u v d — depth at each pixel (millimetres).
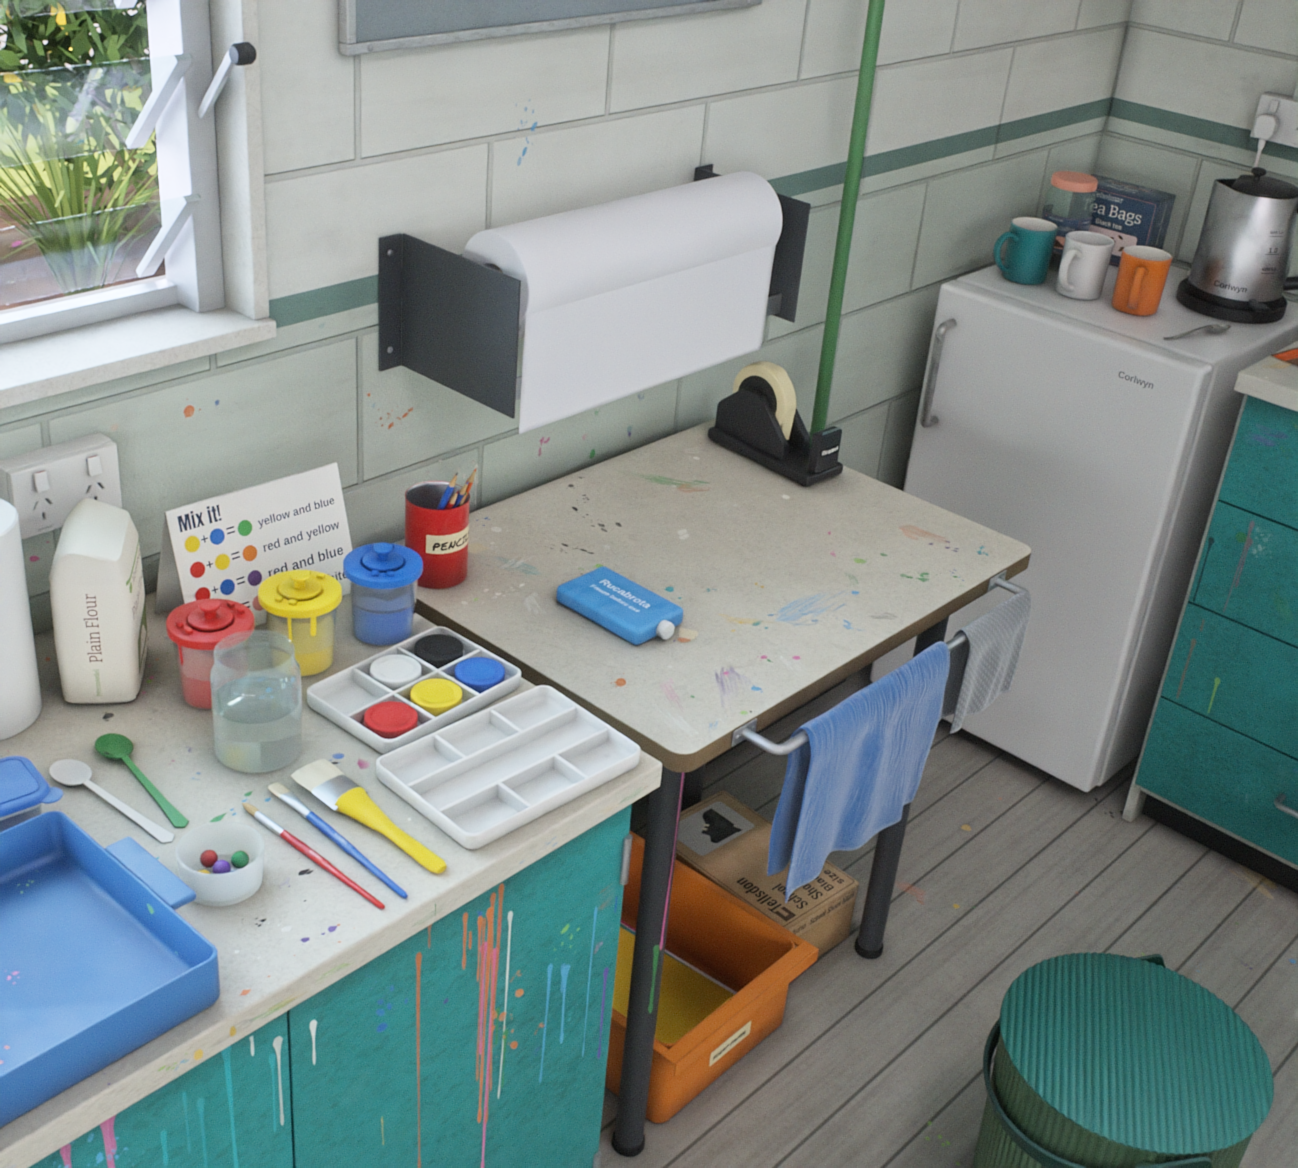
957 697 2036
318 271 1788
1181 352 2508
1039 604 2778
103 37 4550
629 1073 2037
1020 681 2858
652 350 2008
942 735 3020
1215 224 2633
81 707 1588
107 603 1533
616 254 1878
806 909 2394
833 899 2419
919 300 2801
